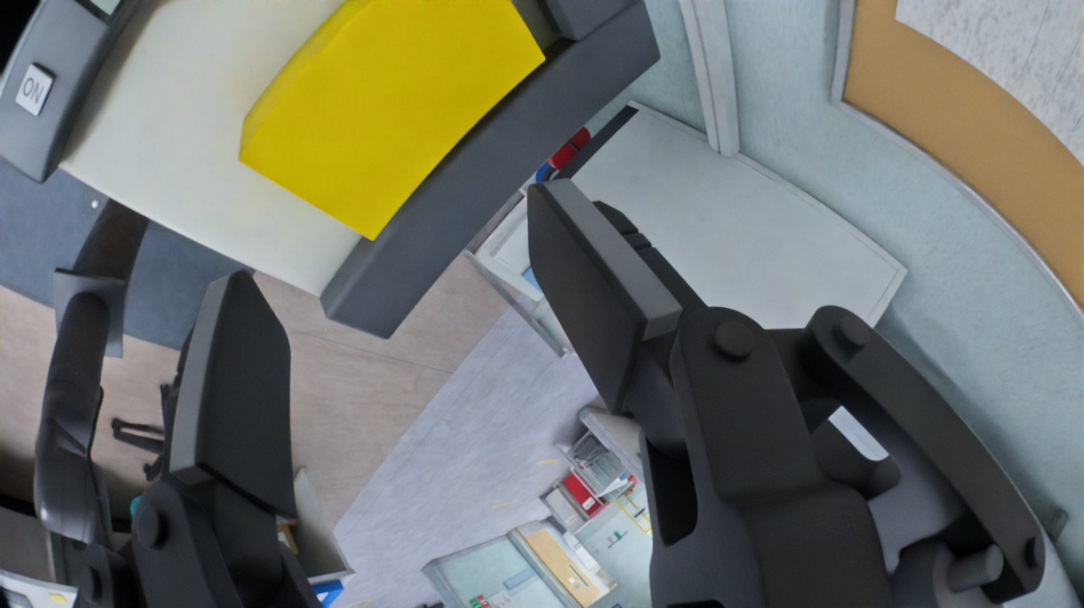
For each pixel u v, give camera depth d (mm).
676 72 439
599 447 4659
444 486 3395
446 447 2928
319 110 124
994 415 352
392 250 258
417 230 263
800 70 282
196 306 944
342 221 169
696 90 445
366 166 159
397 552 3747
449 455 3052
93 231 249
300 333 1393
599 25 235
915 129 211
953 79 141
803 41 246
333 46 109
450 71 154
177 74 94
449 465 3174
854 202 378
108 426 737
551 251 64
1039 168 115
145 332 796
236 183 165
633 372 52
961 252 267
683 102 494
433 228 271
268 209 193
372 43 119
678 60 412
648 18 252
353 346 1661
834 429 56
